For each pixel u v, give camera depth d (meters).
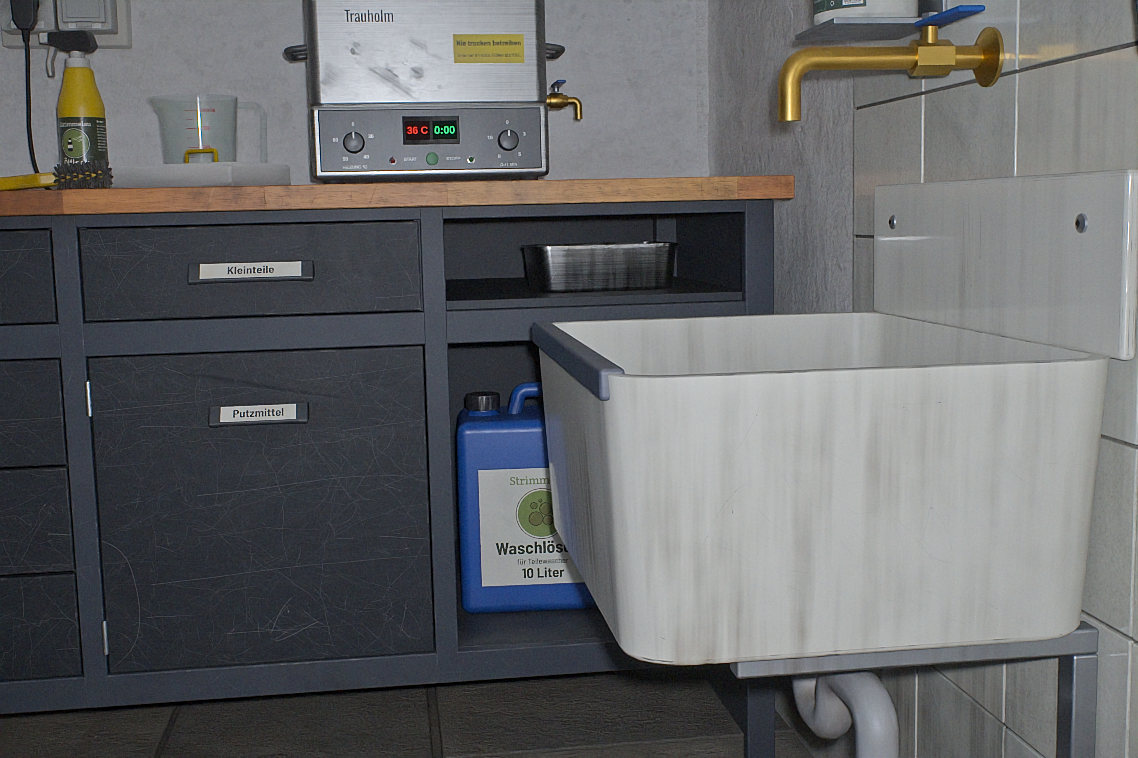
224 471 1.634
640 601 0.950
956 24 1.238
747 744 1.776
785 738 1.942
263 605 1.662
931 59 1.149
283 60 2.182
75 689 1.641
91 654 1.638
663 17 2.270
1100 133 0.997
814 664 0.991
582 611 1.863
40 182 1.692
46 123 2.160
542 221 2.245
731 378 0.915
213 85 2.180
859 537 0.950
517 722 2.029
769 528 0.939
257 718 2.069
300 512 1.653
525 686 2.183
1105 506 1.011
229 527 1.643
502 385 2.270
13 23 2.045
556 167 2.278
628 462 0.932
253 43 2.173
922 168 1.332
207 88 2.180
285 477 1.645
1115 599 1.002
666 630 0.945
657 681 2.192
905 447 0.943
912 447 0.943
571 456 1.167
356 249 1.623
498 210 1.640
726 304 1.696
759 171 2.021
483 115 1.809
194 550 1.641
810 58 1.138
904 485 0.948
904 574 0.960
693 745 1.924
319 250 1.617
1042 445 0.957
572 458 1.161
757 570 0.944
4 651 1.624
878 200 1.414
